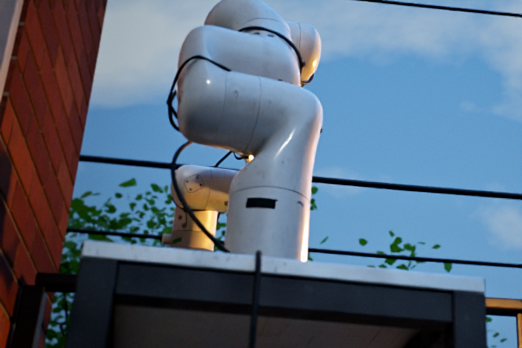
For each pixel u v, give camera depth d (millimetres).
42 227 2161
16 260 1957
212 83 1162
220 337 1059
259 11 1379
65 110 2313
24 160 1948
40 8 1981
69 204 2445
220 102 1157
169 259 873
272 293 883
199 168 1713
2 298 1873
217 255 885
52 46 2117
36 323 1952
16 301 1983
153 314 992
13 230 1912
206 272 877
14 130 1852
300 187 1153
